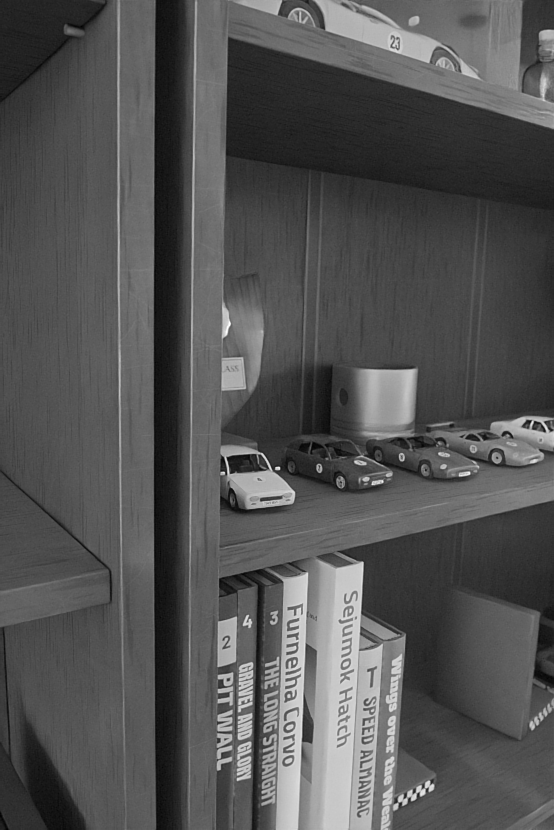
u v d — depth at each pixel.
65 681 0.437
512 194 0.786
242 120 0.502
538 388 0.948
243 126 0.519
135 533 0.342
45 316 0.416
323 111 0.472
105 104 0.317
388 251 0.756
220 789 0.450
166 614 0.392
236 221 0.644
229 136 0.552
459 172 0.670
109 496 0.347
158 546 0.394
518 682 0.728
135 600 0.348
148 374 0.333
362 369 0.665
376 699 0.522
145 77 0.310
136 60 0.306
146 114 0.313
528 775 0.679
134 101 0.309
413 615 0.871
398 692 0.537
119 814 0.371
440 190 0.777
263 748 0.465
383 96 0.433
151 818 0.373
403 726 0.756
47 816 0.506
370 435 0.672
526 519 0.978
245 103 0.458
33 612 0.331
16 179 0.450
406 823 0.611
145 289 0.326
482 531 0.925
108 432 0.341
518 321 0.901
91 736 0.401
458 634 0.773
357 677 0.511
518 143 0.543
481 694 0.760
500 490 0.526
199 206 0.335
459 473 0.541
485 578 0.945
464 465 0.545
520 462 0.592
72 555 0.368
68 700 0.435
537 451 0.614
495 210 0.844
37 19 0.324
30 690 0.517
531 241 0.892
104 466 0.349
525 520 0.977
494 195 0.798
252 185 0.648
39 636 0.482
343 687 0.500
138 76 0.308
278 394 0.701
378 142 0.557
